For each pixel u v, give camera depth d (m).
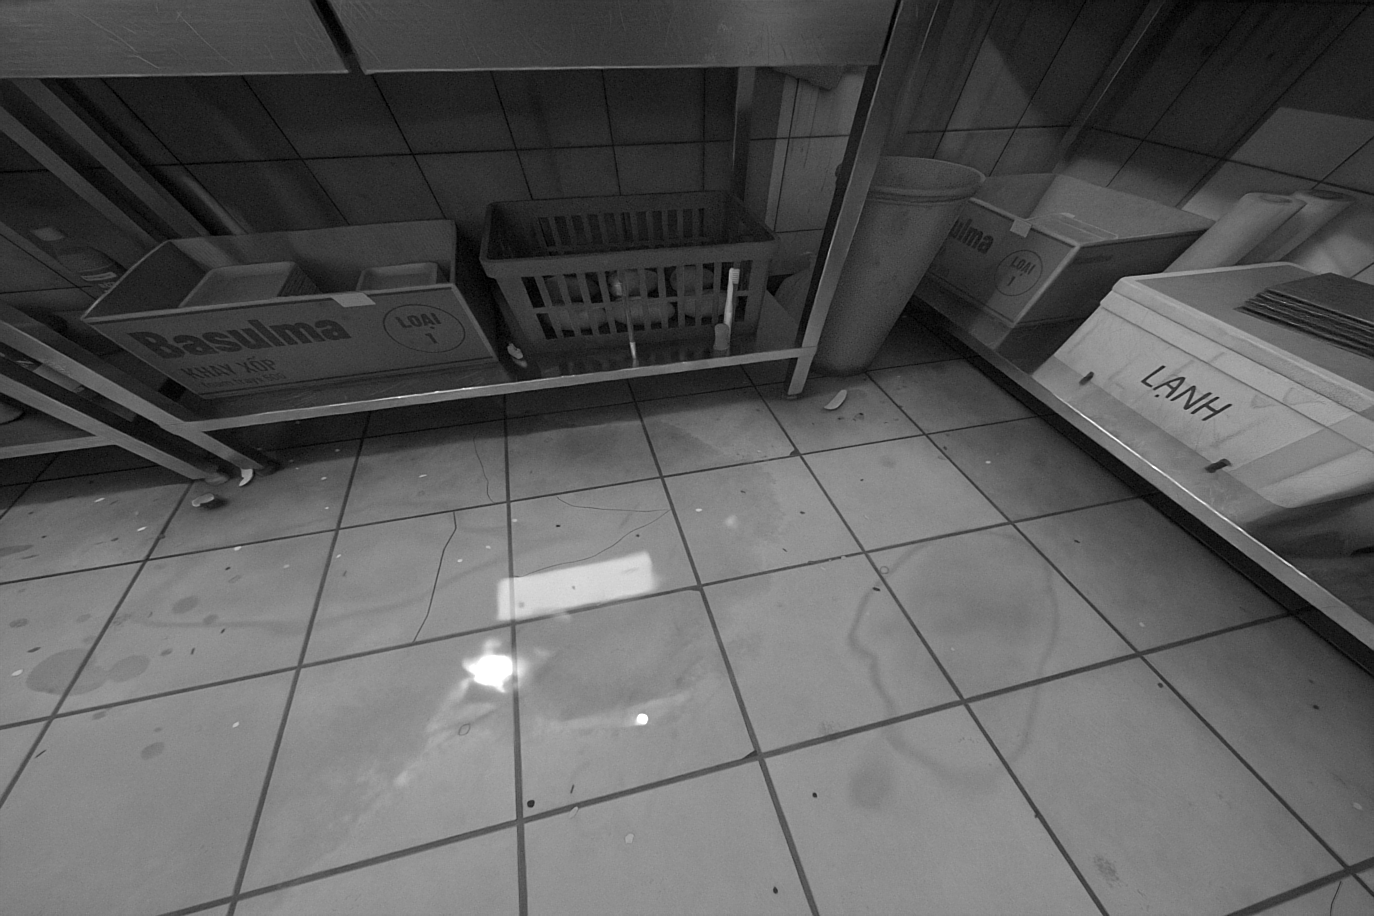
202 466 0.851
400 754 0.581
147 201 0.830
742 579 0.757
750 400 1.087
